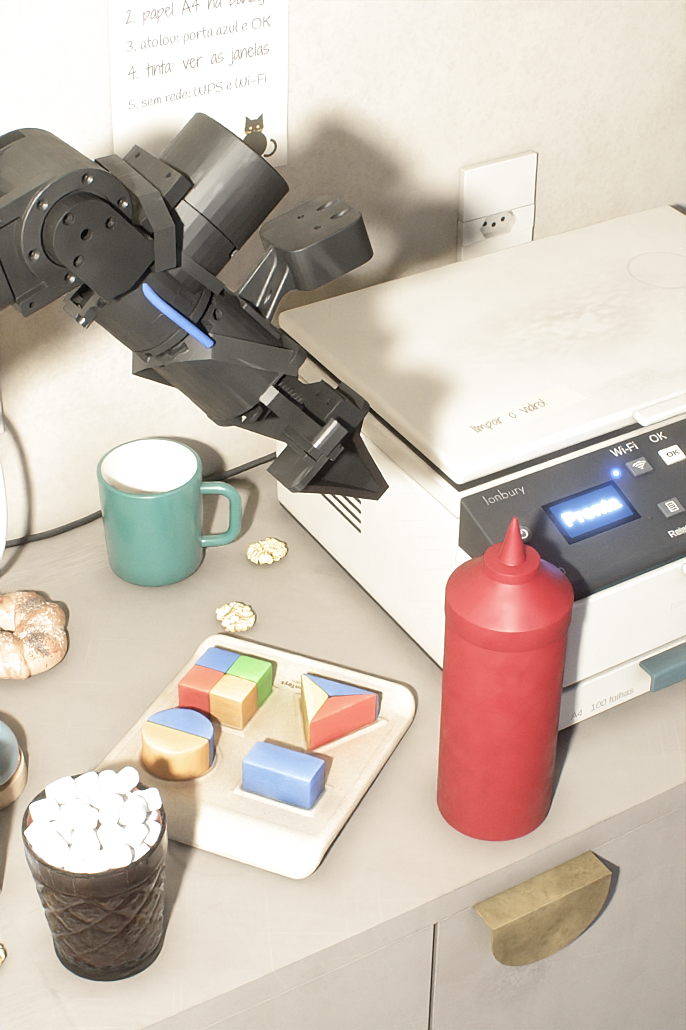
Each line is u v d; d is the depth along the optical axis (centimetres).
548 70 150.7
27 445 142.7
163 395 147.4
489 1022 128.3
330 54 138.5
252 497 151.9
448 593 111.8
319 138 142.2
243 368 93.2
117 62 129.0
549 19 147.9
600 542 122.3
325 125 141.8
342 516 139.8
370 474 98.9
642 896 130.3
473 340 135.7
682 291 142.3
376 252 151.3
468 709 113.9
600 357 133.9
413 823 121.4
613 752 127.1
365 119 143.5
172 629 137.8
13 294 84.4
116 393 144.7
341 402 91.9
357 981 116.7
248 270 145.3
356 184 146.5
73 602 140.4
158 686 132.5
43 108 127.9
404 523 130.9
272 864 117.1
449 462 122.8
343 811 119.8
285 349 94.3
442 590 128.9
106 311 89.0
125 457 142.3
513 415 127.3
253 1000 111.4
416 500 128.2
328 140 142.7
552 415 127.4
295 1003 114.3
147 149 134.1
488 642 109.9
